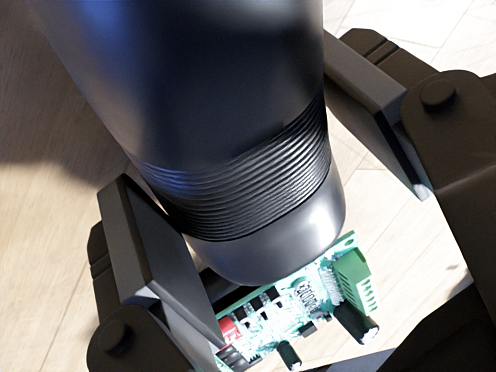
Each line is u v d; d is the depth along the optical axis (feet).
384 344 1.162
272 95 0.251
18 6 0.367
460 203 0.220
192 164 0.286
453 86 0.278
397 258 0.899
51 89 0.419
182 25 0.187
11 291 0.551
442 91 0.280
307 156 0.354
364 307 0.702
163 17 0.182
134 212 0.374
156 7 0.179
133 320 0.302
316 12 0.232
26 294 0.564
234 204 0.352
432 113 0.281
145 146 0.273
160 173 0.315
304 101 0.286
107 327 0.301
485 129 0.258
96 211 0.527
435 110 0.281
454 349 0.208
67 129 0.450
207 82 0.214
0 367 0.628
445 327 0.218
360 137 0.396
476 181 0.223
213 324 0.364
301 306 0.710
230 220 0.382
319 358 1.051
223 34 0.197
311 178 0.394
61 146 0.458
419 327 0.224
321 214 0.441
